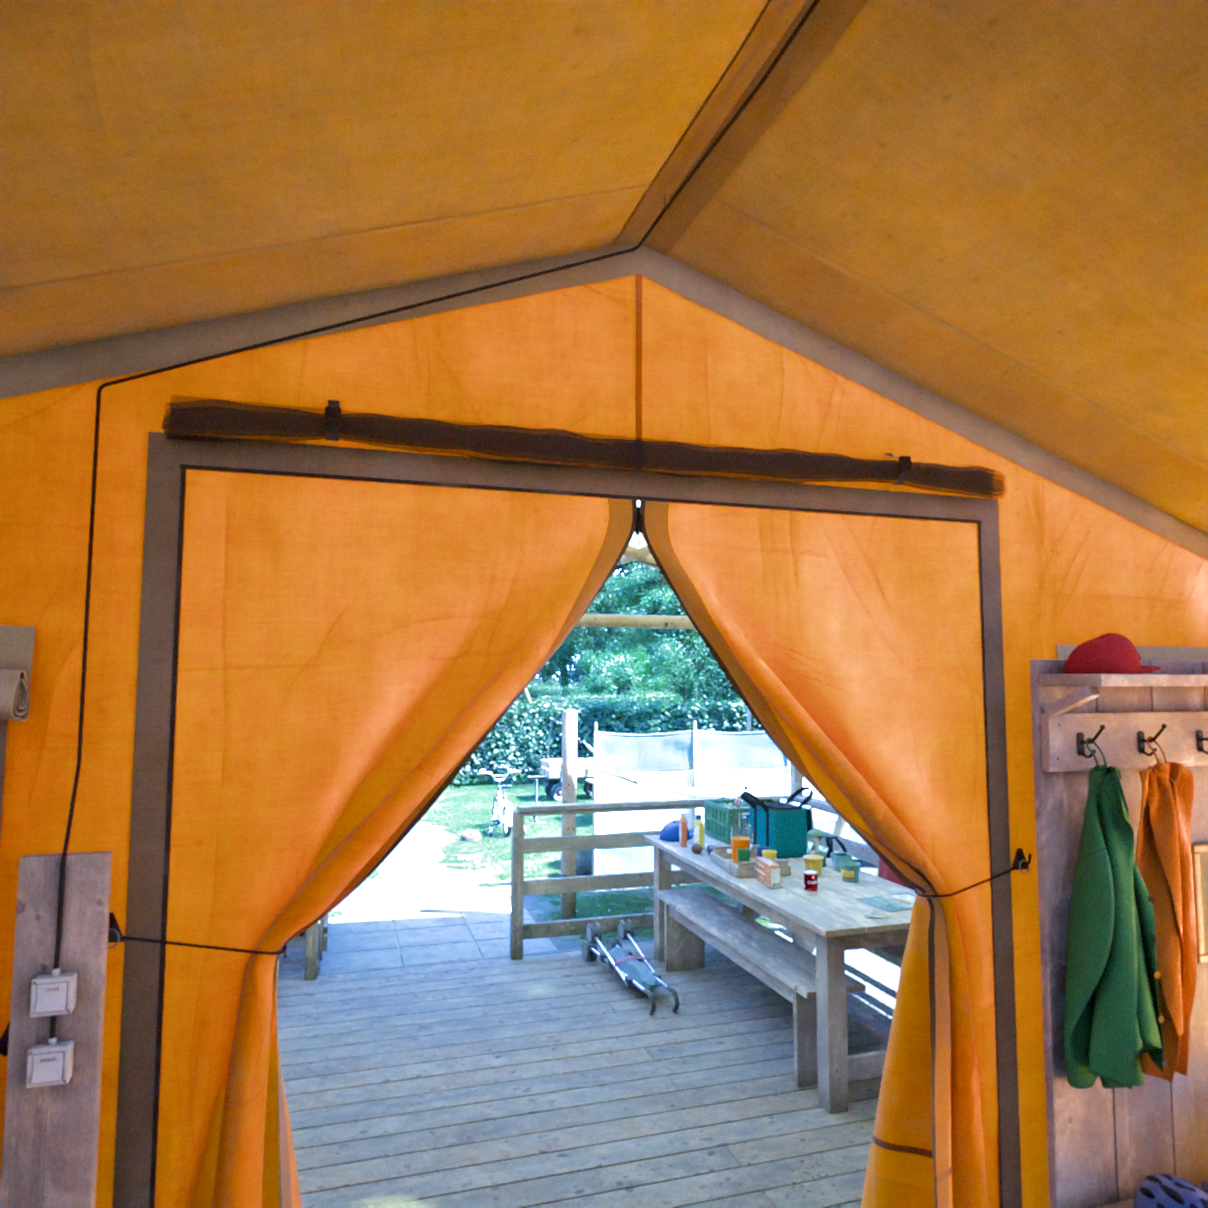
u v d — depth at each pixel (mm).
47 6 884
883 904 3839
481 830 9794
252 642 1777
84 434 1710
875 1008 4603
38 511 1673
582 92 1382
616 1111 3505
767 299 2170
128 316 1667
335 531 1843
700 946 5240
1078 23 1231
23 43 922
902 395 2309
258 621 1784
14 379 1678
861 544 2237
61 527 1684
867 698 2178
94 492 1672
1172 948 2123
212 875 1708
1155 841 2166
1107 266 1663
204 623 1752
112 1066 1642
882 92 1462
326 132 1270
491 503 1950
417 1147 3233
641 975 4724
